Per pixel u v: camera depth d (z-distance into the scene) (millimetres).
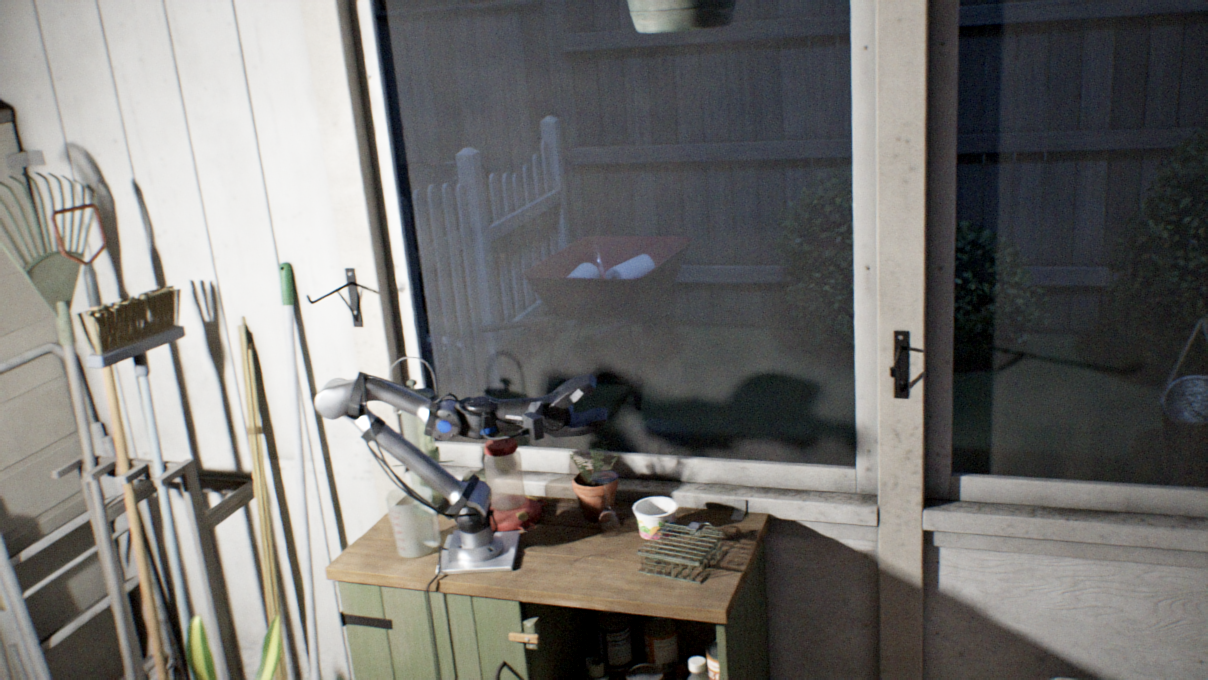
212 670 2629
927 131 2130
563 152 6350
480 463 2725
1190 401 2189
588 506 2456
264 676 2662
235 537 3026
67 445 2986
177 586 2736
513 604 2262
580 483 2501
